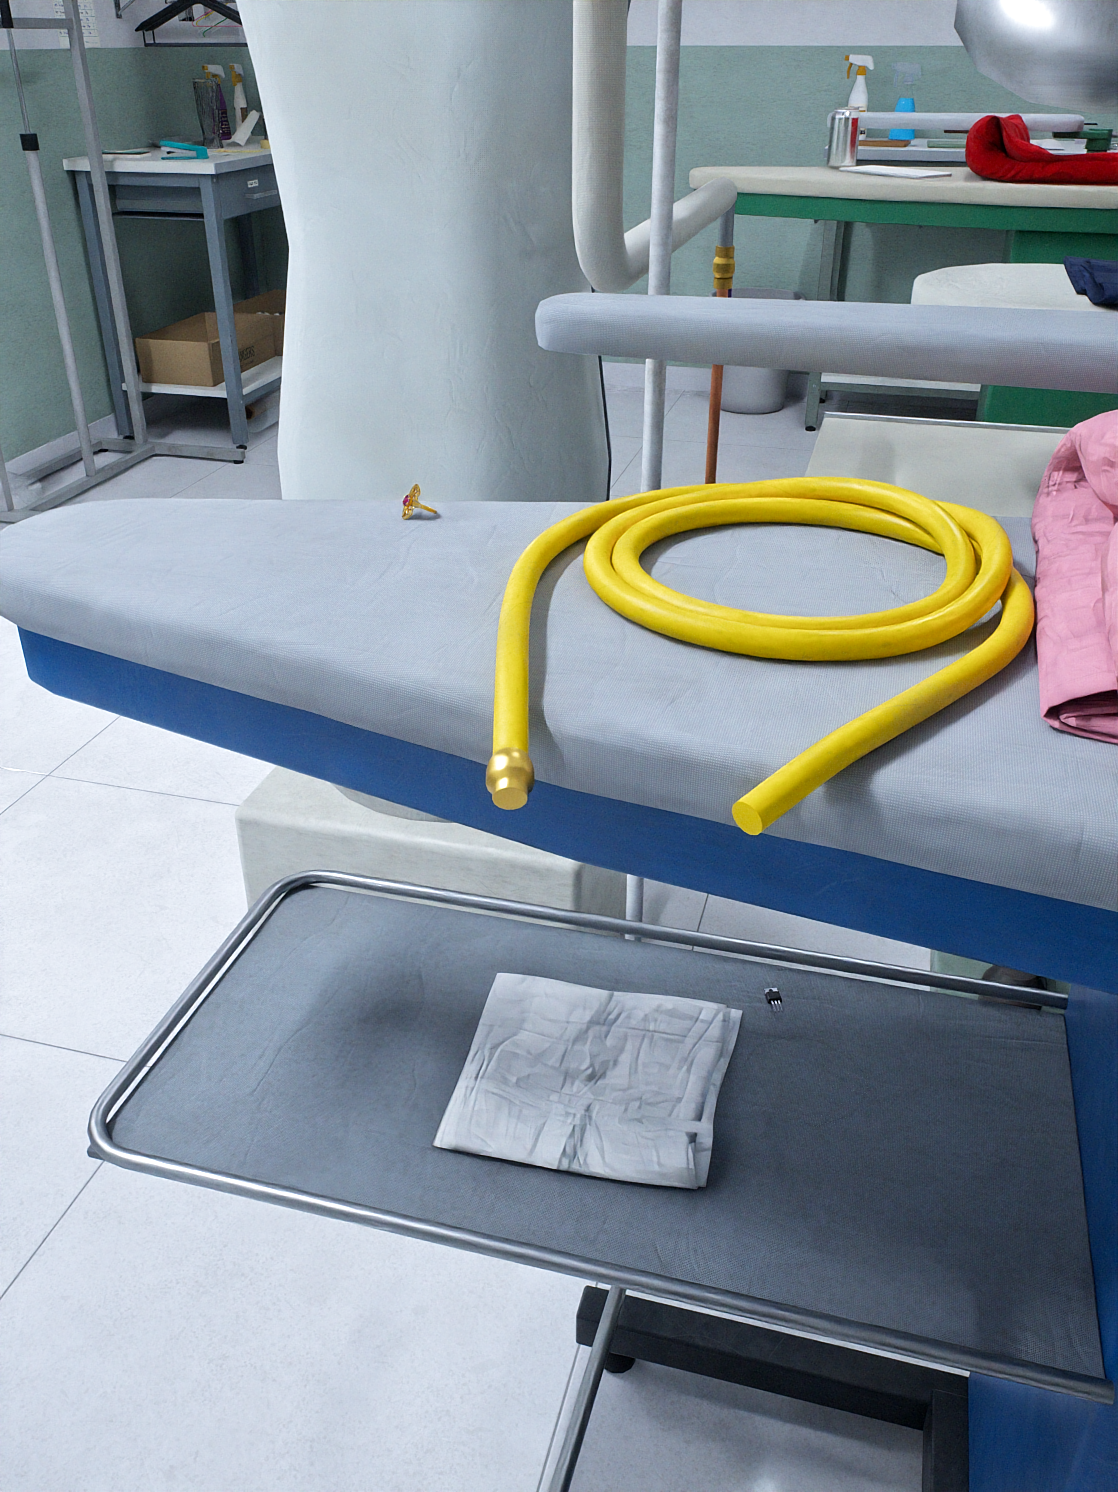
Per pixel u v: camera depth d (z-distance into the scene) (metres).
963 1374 1.275
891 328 0.793
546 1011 0.925
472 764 0.614
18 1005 1.763
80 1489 1.176
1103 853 0.484
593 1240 0.757
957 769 0.521
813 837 0.535
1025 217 2.541
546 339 0.868
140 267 4.231
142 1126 0.836
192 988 0.938
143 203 3.851
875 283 4.447
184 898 1.980
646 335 0.839
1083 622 0.597
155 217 3.849
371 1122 0.839
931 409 4.542
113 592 0.689
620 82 0.890
